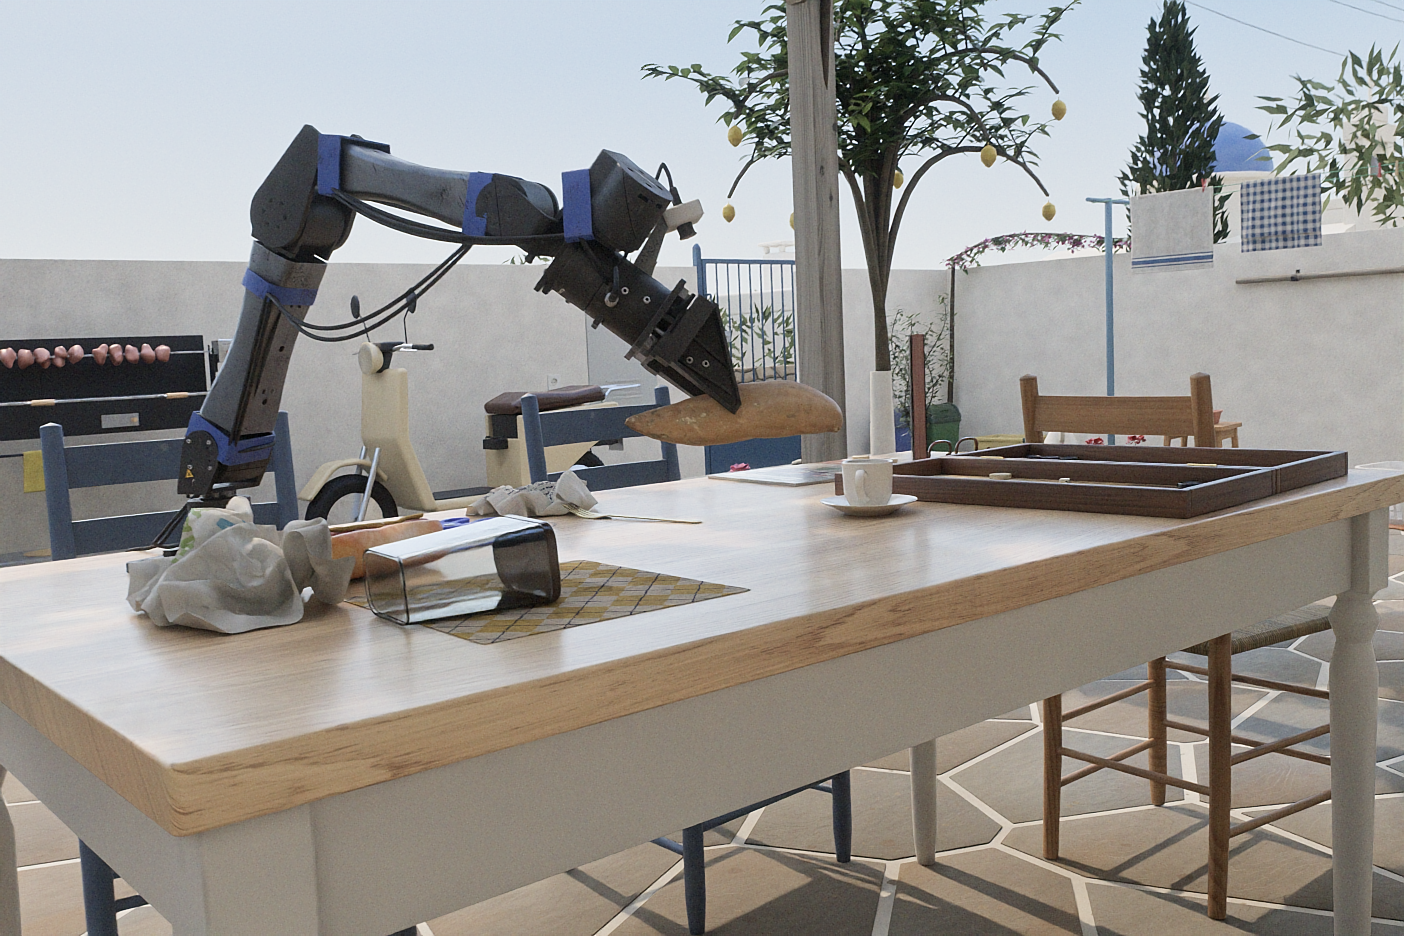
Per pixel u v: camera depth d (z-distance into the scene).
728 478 1.942
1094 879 2.237
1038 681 1.222
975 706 1.160
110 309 5.583
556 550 1.020
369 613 1.031
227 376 1.292
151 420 5.167
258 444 1.328
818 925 2.094
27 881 2.421
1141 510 1.384
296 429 6.155
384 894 0.781
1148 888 2.192
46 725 0.848
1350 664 1.692
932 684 1.118
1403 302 6.963
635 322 1.132
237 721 0.732
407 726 0.742
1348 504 1.565
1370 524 1.654
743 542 1.320
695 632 0.911
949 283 9.287
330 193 1.214
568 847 0.870
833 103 4.110
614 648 0.873
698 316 1.114
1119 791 2.647
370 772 0.728
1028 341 8.818
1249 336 7.632
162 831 0.807
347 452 6.331
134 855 0.861
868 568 1.138
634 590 1.076
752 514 1.537
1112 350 7.743
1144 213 7.309
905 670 1.093
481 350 6.802
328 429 6.261
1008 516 1.427
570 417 2.394
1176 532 1.300
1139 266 7.366
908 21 4.901
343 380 6.301
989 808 2.595
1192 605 1.407
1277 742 2.125
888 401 5.114
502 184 1.138
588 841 0.881
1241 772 2.727
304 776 0.702
